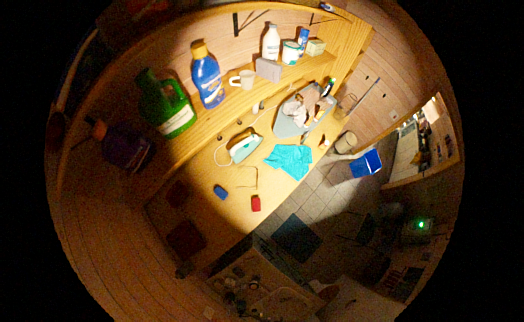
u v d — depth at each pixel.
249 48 0.533
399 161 1.614
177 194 0.806
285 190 0.844
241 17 0.335
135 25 0.077
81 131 0.147
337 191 1.729
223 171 0.878
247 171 0.881
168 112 0.343
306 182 1.775
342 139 1.712
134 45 0.086
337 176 1.802
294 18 0.458
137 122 0.393
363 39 0.419
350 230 1.525
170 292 0.364
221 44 0.415
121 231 0.401
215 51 0.429
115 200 0.482
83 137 0.166
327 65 0.878
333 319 0.521
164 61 0.308
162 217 0.759
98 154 0.272
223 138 0.954
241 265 0.734
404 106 0.684
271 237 1.540
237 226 0.769
